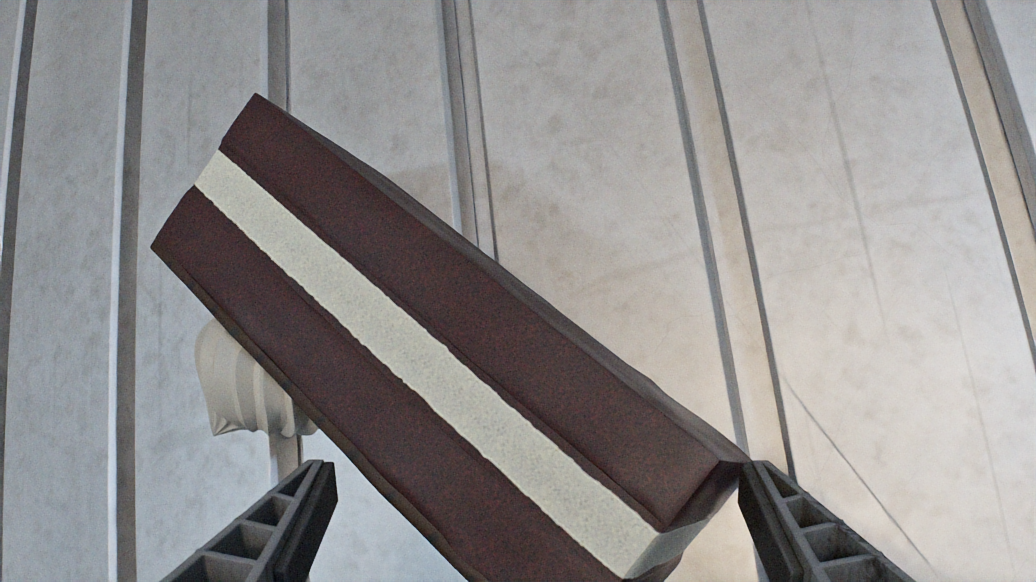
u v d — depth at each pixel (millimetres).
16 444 245
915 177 165
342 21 231
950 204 161
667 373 175
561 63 201
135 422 228
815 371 164
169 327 231
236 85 242
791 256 171
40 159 270
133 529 231
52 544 231
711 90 198
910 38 171
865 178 168
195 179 240
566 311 187
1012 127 164
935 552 149
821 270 168
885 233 165
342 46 229
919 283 160
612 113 193
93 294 246
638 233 184
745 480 141
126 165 257
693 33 203
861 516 155
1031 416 147
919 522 151
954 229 160
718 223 190
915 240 162
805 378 164
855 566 113
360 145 219
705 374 172
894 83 170
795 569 115
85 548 226
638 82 193
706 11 190
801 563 116
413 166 211
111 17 272
